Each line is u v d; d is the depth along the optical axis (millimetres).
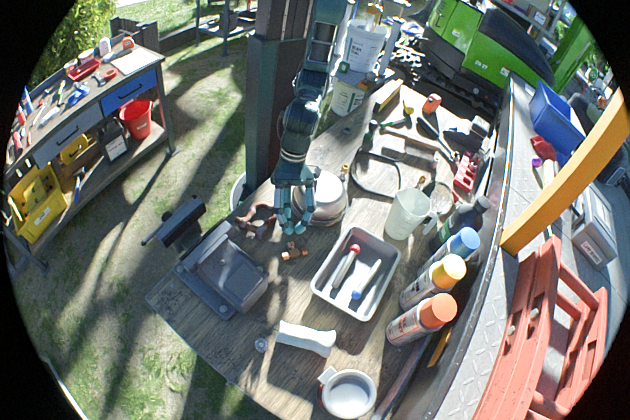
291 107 548
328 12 623
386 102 1128
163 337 1157
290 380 514
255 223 715
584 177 358
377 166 911
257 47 824
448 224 679
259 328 569
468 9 1738
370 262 706
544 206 454
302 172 624
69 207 1202
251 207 719
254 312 587
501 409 291
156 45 1802
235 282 531
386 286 645
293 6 741
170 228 526
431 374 434
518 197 701
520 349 363
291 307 610
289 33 822
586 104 969
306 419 468
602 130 290
